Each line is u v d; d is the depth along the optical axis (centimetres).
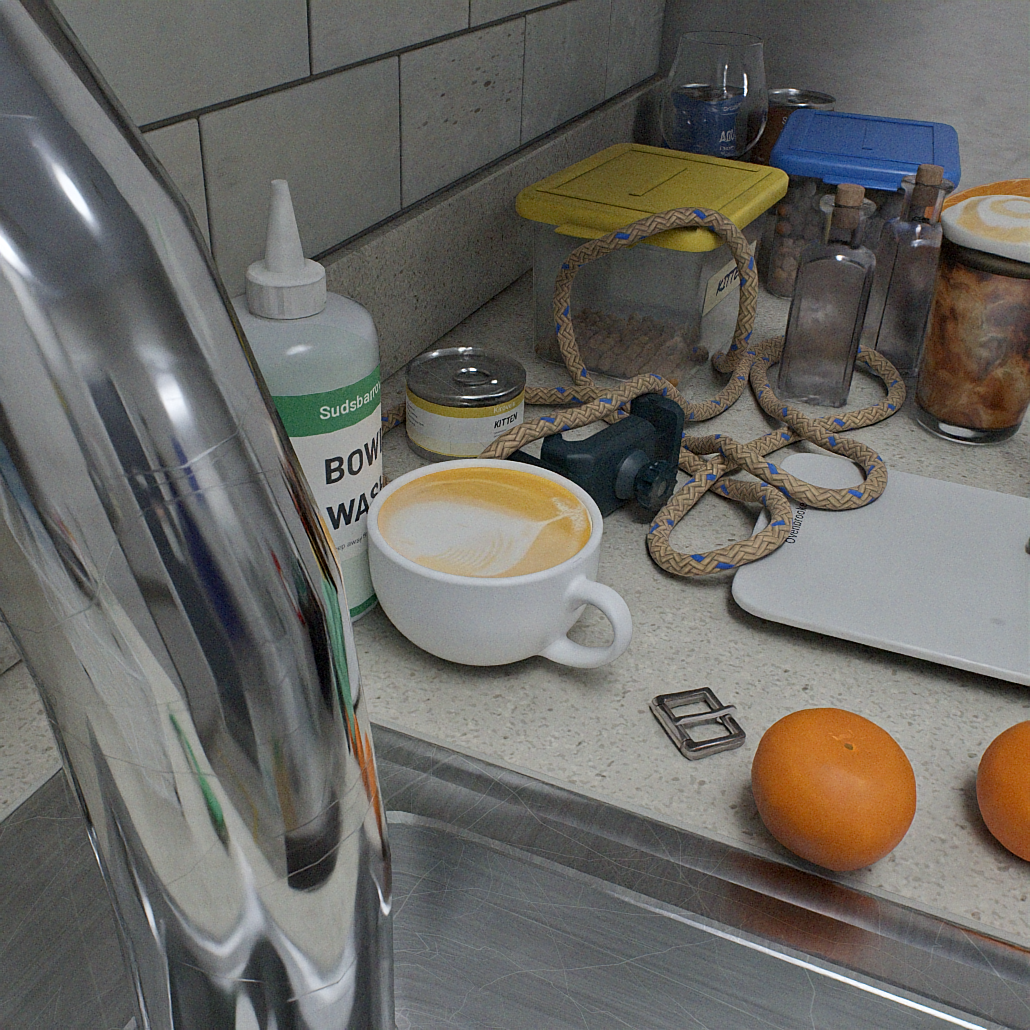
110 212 6.6
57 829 42.0
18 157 6.3
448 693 49.8
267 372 45.5
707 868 41.7
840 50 112.6
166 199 7.0
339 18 62.8
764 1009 40.3
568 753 47.0
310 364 45.8
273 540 7.4
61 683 7.3
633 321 74.9
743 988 40.3
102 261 6.5
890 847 39.7
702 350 78.5
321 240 66.7
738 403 76.1
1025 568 57.1
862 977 38.2
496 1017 46.4
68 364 6.5
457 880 43.9
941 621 53.0
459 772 45.2
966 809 45.3
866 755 40.1
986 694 51.4
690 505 62.6
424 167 76.4
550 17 90.0
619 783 45.6
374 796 8.9
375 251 70.8
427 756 45.9
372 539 48.6
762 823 44.1
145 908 8.2
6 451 6.6
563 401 73.1
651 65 117.2
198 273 7.2
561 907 42.2
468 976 46.0
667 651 53.0
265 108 58.7
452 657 49.2
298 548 7.7
